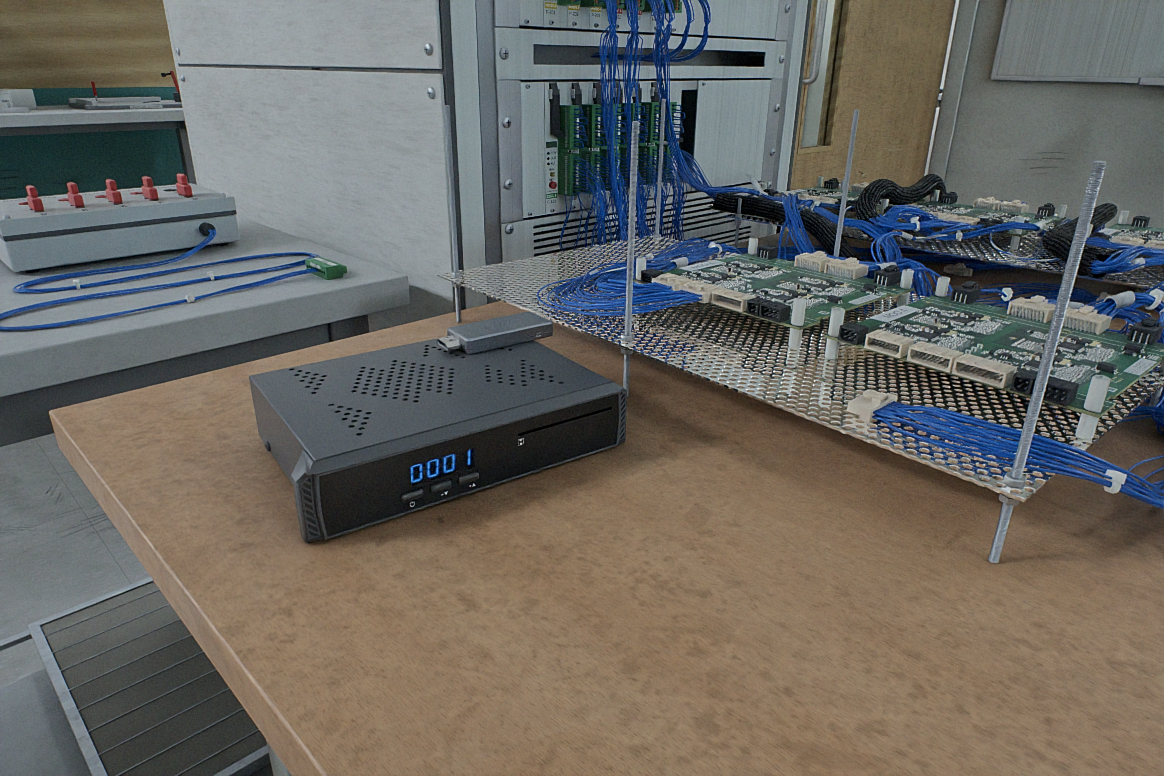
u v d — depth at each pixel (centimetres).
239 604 28.5
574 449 38.6
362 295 70.0
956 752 22.6
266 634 27.0
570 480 37.2
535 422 36.5
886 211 76.5
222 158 108.5
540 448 37.3
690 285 48.0
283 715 23.7
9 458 203.9
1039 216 76.4
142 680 97.6
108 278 70.6
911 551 32.0
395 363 41.1
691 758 22.4
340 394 37.2
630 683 25.0
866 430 34.3
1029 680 25.3
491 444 35.5
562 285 53.8
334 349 53.8
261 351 68.5
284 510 34.5
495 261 77.1
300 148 90.3
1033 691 24.9
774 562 31.2
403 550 31.7
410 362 41.3
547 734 23.1
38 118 203.3
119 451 39.5
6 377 52.7
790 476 37.8
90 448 39.8
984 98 265.7
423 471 34.1
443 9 65.2
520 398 37.0
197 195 82.6
